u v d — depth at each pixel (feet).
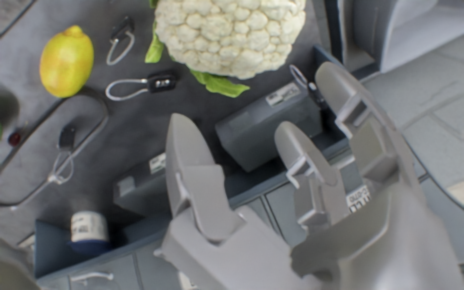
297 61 1.282
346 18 1.344
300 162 0.498
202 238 0.215
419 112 1.609
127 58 0.973
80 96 1.030
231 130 1.442
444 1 1.352
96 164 1.473
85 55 0.716
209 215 0.231
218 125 1.504
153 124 1.369
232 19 0.615
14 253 0.213
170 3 0.587
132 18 0.814
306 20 1.041
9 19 2.378
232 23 0.635
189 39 0.661
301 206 0.460
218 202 0.242
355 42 1.545
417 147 1.512
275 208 0.907
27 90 0.842
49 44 0.621
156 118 1.339
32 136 1.066
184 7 0.580
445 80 1.604
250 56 0.730
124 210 2.075
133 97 1.167
